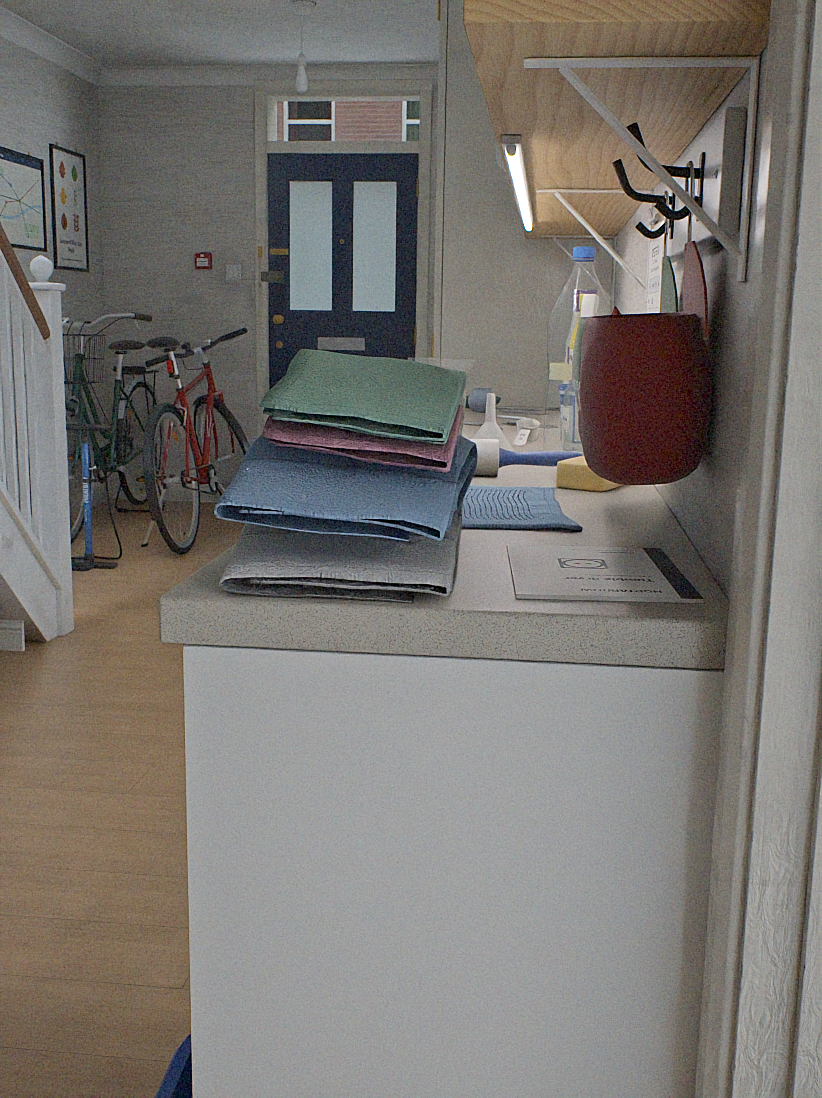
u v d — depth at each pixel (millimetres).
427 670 908
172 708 3346
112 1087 1703
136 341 6329
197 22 5558
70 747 3033
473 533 1218
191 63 6467
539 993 948
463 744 916
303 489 942
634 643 886
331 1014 973
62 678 3604
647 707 894
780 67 746
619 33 838
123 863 2398
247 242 6761
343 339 6798
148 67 6557
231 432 6410
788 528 778
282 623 914
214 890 964
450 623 899
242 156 6674
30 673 3648
